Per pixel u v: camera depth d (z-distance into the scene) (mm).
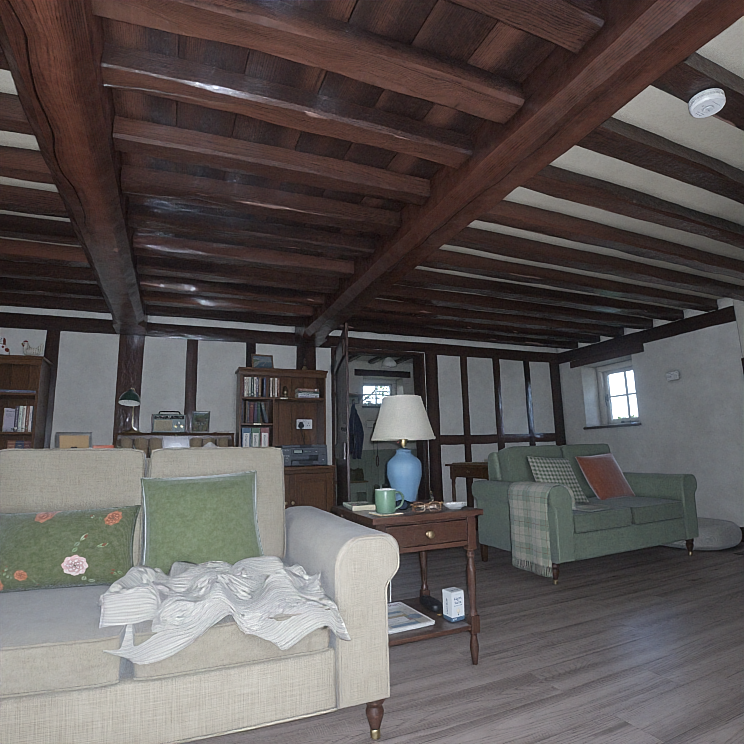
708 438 4159
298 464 4011
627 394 5334
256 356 4334
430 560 3749
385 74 1467
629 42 1225
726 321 4051
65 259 2763
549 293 3782
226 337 4398
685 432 4367
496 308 3988
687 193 2342
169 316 4010
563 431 5791
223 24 1256
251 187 2222
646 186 2285
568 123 1523
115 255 2456
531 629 2219
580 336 5241
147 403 4040
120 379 3983
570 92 1422
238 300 3817
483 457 5275
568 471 3662
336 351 4683
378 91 1647
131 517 1680
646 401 4775
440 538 1897
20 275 2969
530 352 5798
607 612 2390
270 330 4580
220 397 4289
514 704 1548
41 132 1485
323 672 1308
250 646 1234
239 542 1689
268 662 1261
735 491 3909
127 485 1762
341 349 3856
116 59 1391
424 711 1530
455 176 2006
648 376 4768
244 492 1820
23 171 1869
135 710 1111
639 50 1223
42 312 3835
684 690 1554
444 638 2155
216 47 1432
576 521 3022
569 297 3857
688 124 1809
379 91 1647
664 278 3350
